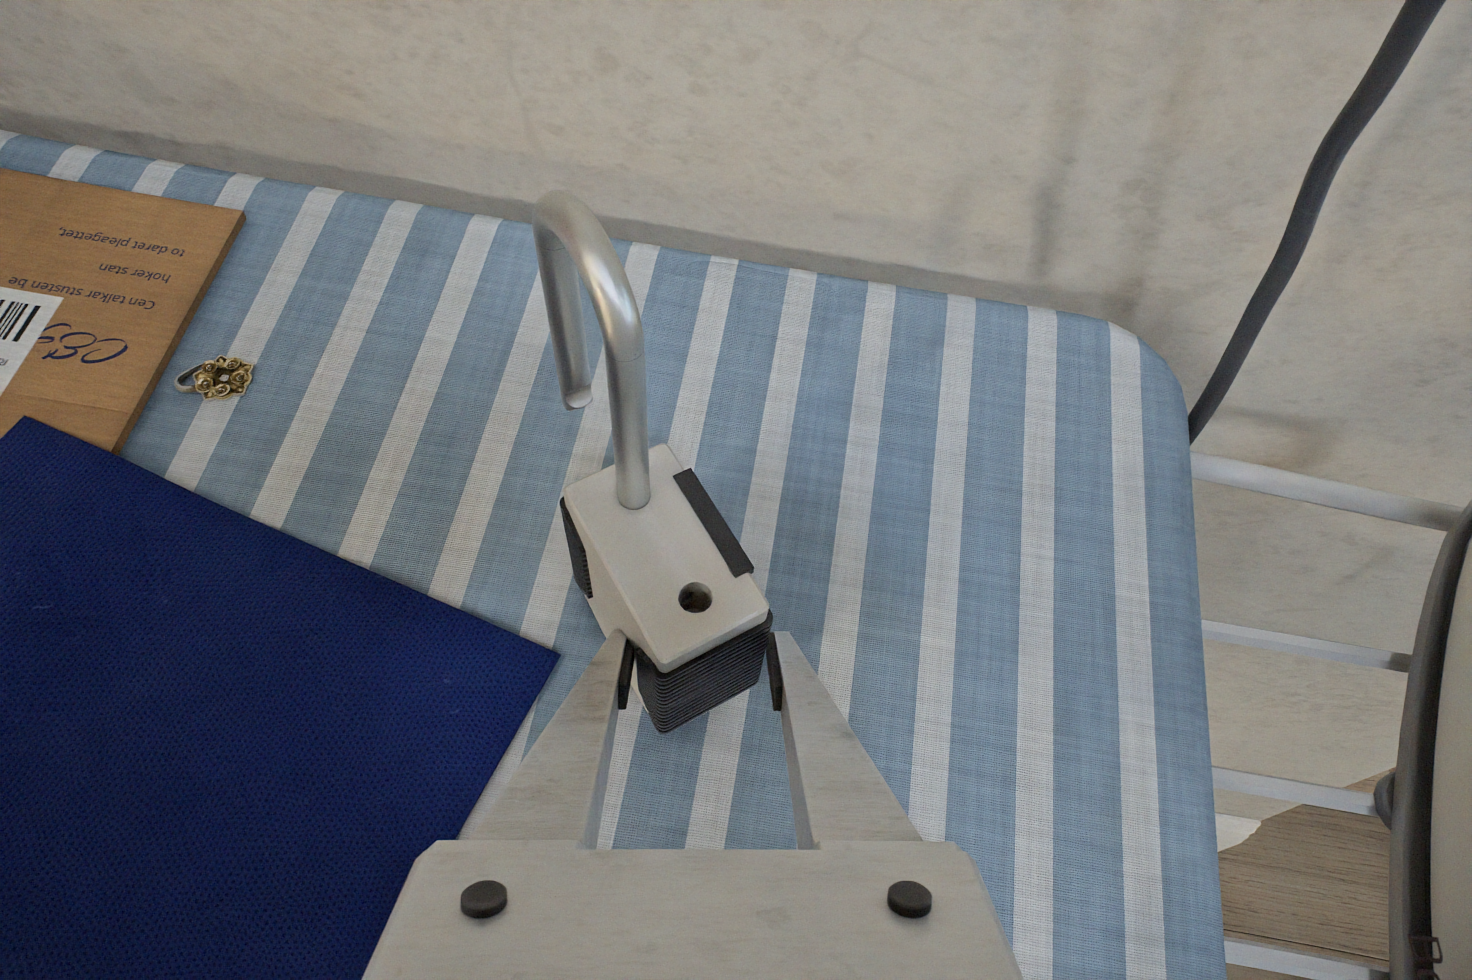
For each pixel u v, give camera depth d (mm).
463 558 319
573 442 342
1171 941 280
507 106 393
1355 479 519
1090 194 387
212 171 390
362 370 350
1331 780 914
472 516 326
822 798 191
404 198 445
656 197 421
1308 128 350
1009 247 416
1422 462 499
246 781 281
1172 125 356
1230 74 337
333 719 291
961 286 440
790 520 334
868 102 366
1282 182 370
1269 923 1126
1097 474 351
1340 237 388
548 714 297
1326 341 437
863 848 171
